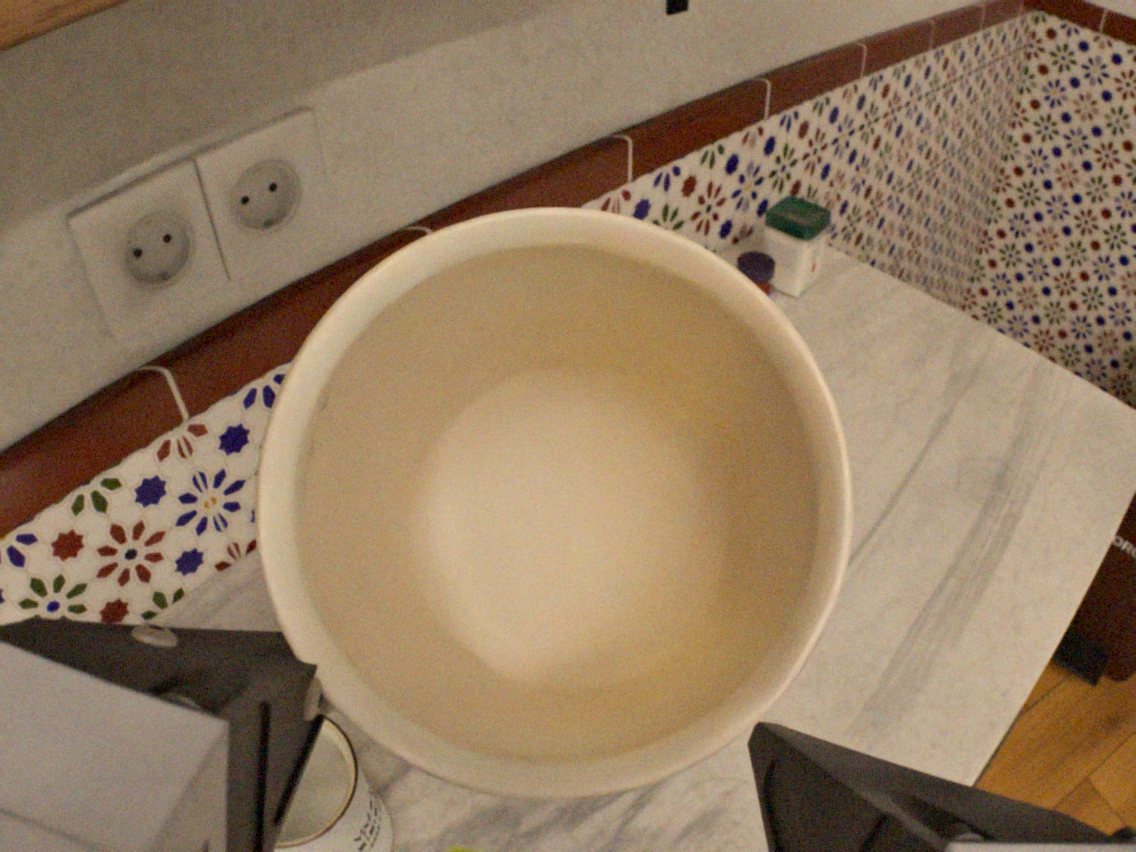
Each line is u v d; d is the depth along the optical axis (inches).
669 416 7.36
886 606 21.24
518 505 7.39
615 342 6.39
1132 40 44.50
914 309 30.71
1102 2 45.05
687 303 4.88
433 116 20.57
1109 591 51.82
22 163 13.49
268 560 4.25
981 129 50.85
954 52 41.54
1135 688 54.59
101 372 17.24
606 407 7.50
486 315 5.61
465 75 20.56
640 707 5.36
